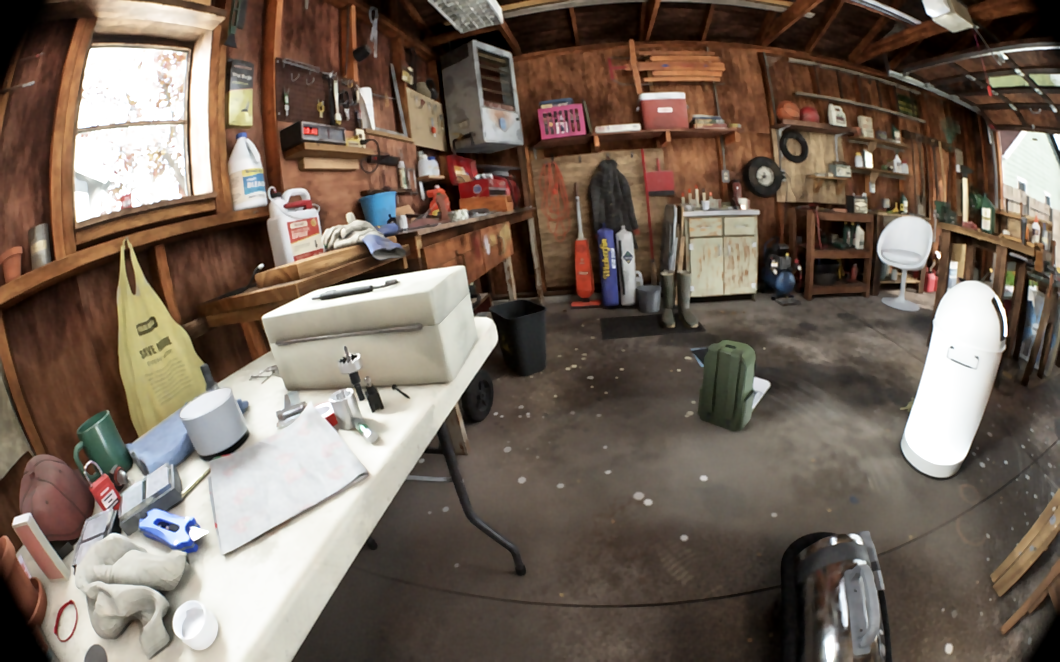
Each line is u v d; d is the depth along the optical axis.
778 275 2.740
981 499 0.501
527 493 1.242
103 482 0.189
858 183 2.690
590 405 1.760
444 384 0.508
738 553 0.832
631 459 1.341
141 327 0.541
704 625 0.650
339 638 0.664
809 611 0.448
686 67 2.489
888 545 0.620
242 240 1.047
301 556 0.218
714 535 0.920
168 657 0.080
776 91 2.585
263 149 1.095
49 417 0.258
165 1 0.320
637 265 3.346
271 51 0.942
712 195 3.093
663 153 3.041
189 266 0.815
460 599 0.831
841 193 2.701
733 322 2.501
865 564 0.410
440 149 2.621
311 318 0.484
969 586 0.293
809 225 2.530
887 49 1.580
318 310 0.479
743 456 1.219
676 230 2.848
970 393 0.602
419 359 0.495
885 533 0.664
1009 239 0.719
